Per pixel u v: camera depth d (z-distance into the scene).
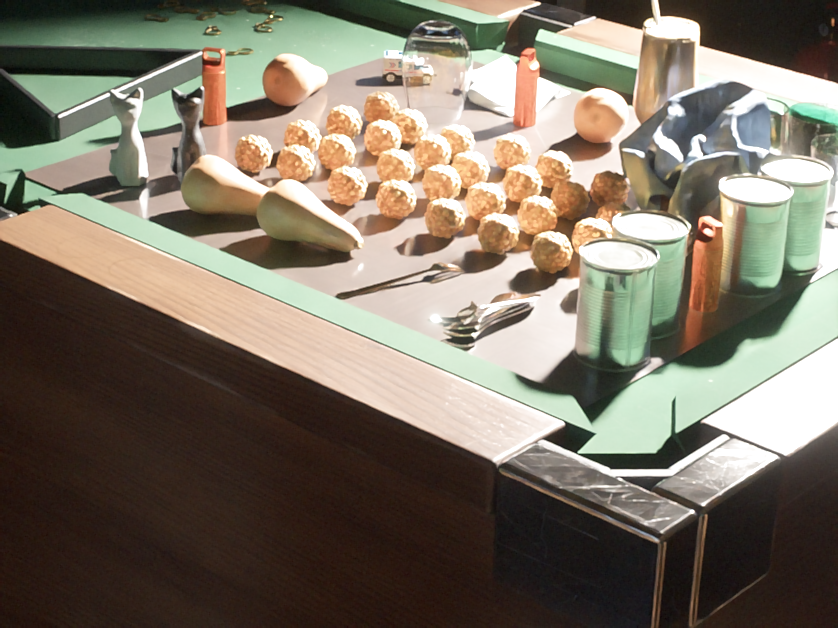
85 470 2.144
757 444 1.751
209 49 2.512
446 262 2.177
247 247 2.198
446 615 1.823
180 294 1.995
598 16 4.659
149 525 2.095
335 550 1.901
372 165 2.432
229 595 2.038
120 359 2.039
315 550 1.921
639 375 1.946
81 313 2.043
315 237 2.181
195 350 1.935
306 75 2.581
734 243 2.096
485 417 1.780
